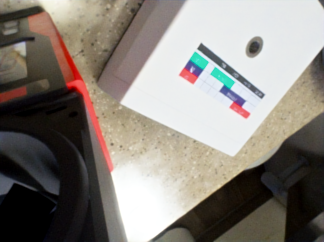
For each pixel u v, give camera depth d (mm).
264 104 217
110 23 191
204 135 206
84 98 70
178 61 165
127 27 197
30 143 54
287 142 1290
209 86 184
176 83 172
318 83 321
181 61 165
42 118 61
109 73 190
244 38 176
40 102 65
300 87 311
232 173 341
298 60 207
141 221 315
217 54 173
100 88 195
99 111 222
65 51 92
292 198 998
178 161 290
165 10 161
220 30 166
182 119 189
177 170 296
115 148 247
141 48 168
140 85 164
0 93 71
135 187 283
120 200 284
